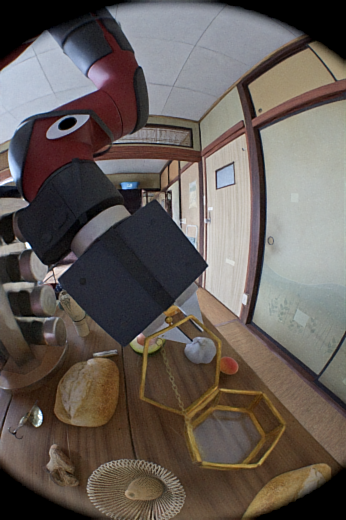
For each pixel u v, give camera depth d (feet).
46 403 0.382
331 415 0.862
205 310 5.307
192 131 5.291
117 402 0.499
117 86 0.309
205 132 4.983
